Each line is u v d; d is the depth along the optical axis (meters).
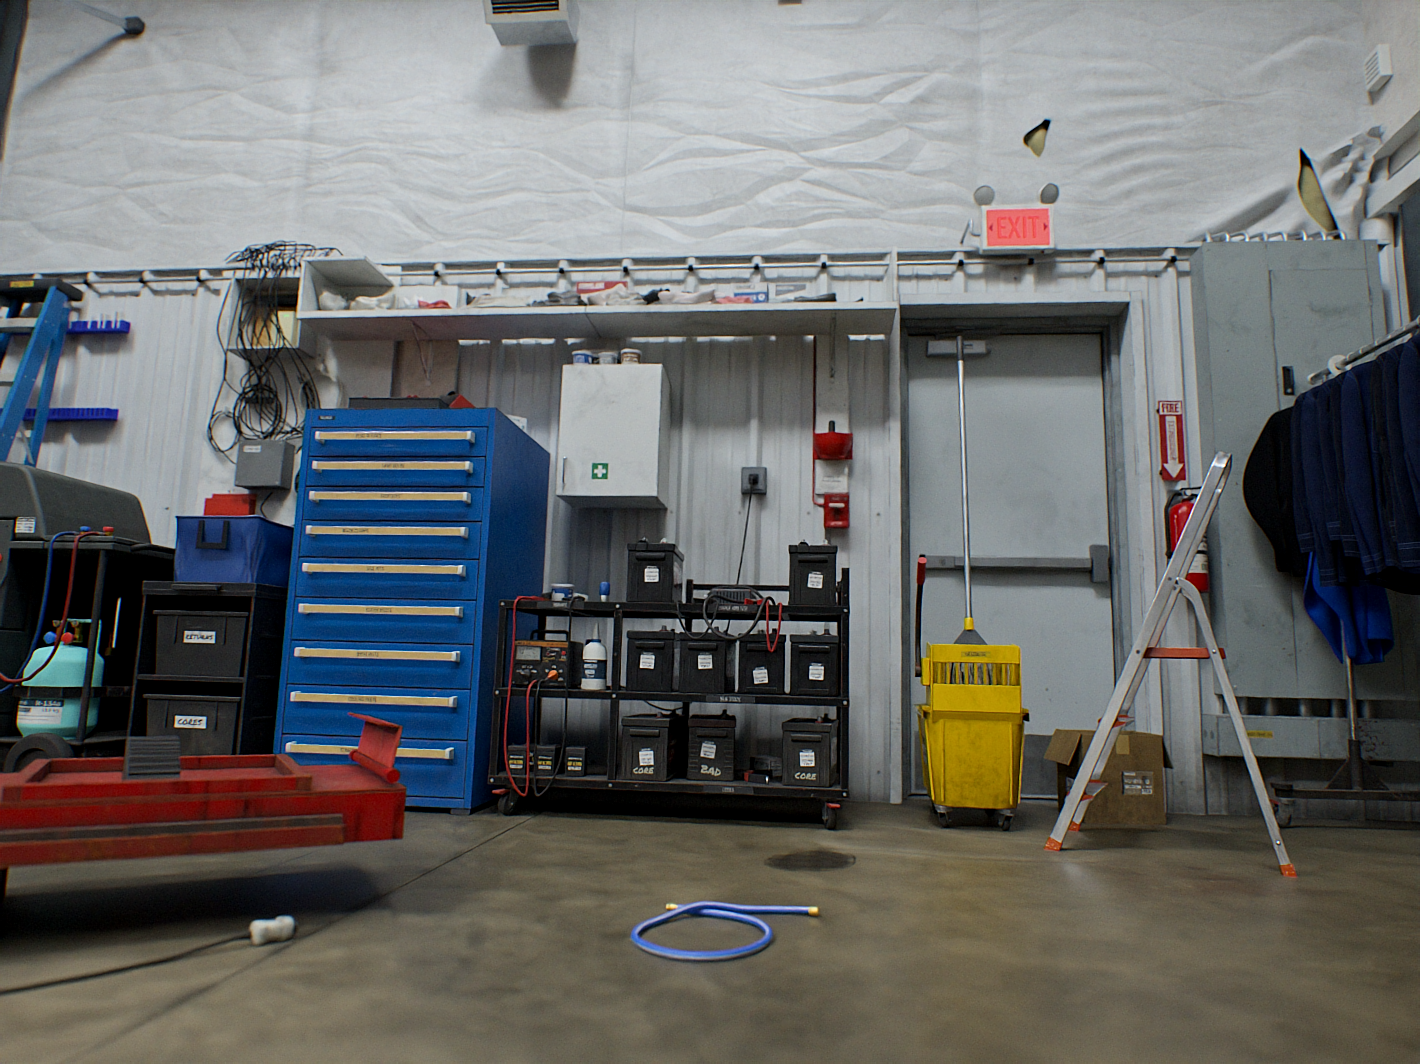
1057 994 1.502
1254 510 3.486
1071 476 4.041
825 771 3.047
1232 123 4.182
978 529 4.046
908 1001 1.455
